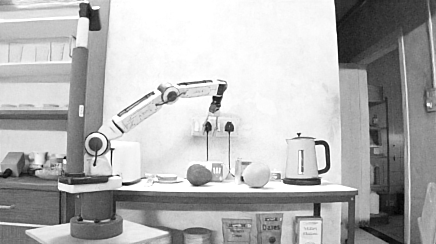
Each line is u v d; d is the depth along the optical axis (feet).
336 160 5.180
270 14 5.413
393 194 12.837
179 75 5.322
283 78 5.309
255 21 5.402
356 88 11.602
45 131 5.190
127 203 5.135
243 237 4.178
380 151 13.945
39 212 3.735
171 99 3.263
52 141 5.174
